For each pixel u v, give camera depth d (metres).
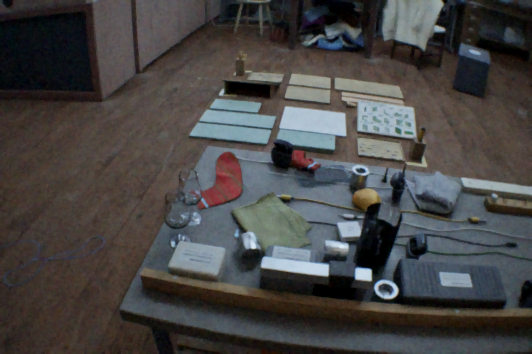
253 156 1.189
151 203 1.881
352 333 0.680
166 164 2.174
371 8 3.759
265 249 0.848
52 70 2.825
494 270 0.724
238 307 0.729
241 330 0.684
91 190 1.945
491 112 3.087
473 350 0.626
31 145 2.323
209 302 0.736
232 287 0.721
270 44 4.328
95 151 2.274
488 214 0.980
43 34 2.653
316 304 0.692
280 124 2.598
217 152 1.201
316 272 0.686
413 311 0.672
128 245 1.631
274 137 2.470
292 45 4.151
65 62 2.768
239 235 0.900
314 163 1.118
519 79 4.173
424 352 0.635
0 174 2.031
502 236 0.902
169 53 3.971
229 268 0.814
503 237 0.899
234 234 0.902
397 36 3.900
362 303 0.692
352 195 1.041
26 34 2.670
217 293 0.718
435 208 0.975
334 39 4.230
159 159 2.215
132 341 1.233
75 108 2.802
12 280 1.389
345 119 2.735
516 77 4.230
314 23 4.080
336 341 0.666
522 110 3.234
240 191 1.034
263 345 0.677
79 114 2.710
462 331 0.667
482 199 1.040
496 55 5.133
